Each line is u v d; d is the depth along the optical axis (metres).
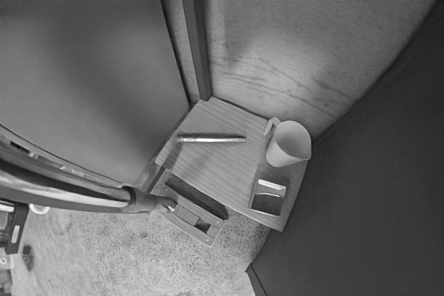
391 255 0.077
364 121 0.257
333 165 0.337
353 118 0.312
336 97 0.364
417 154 0.096
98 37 0.230
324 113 0.440
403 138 0.130
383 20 0.133
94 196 0.173
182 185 0.643
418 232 0.057
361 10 0.151
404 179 0.109
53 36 0.134
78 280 0.384
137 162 0.597
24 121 0.143
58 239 0.468
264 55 0.392
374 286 0.071
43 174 0.092
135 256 0.497
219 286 0.453
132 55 0.349
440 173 0.053
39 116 0.176
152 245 0.525
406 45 0.128
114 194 0.223
